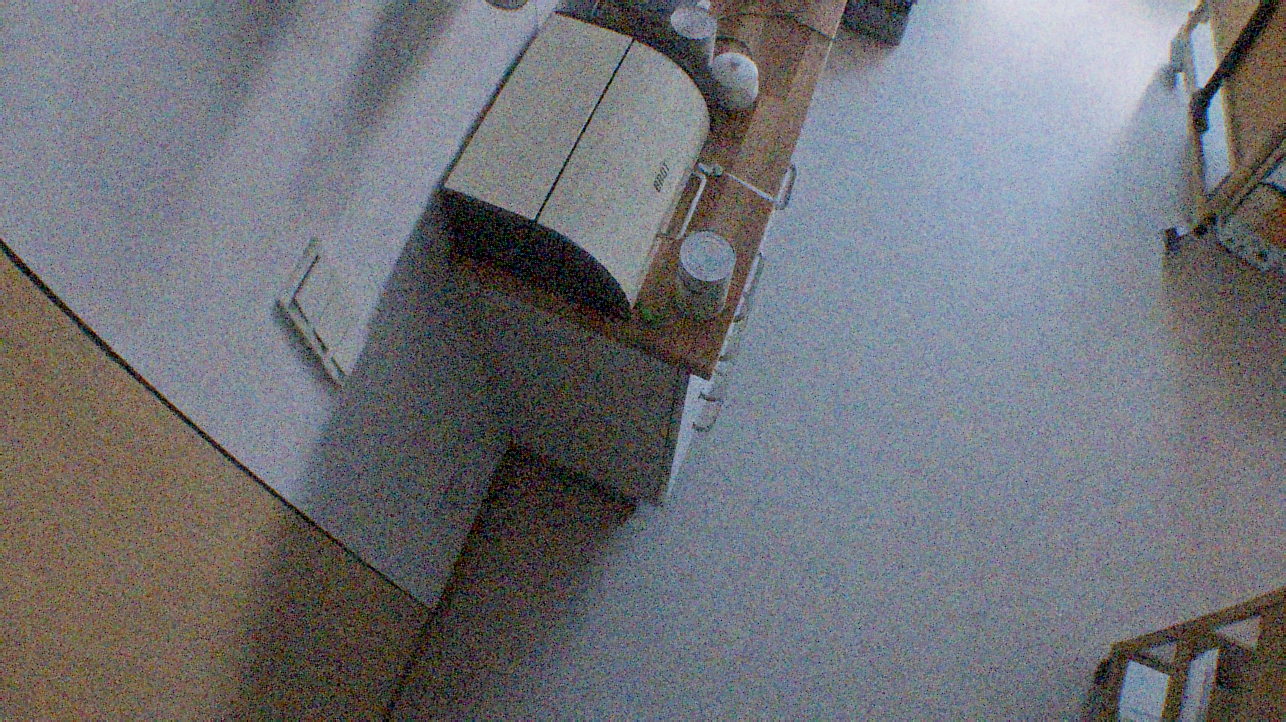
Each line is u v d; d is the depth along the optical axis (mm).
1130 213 2275
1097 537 1886
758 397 2042
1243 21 1937
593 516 1932
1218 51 2086
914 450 1986
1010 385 2050
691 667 1798
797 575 1875
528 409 1636
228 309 723
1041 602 1829
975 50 2515
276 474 918
